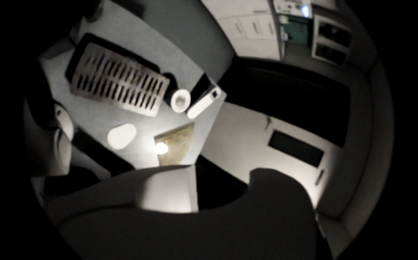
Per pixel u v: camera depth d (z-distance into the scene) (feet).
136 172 0.165
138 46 0.591
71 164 0.401
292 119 13.662
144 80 0.729
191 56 4.198
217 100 1.555
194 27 3.585
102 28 0.315
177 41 3.433
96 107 0.529
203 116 1.457
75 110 0.398
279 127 3.787
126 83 0.572
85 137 0.502
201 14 3.423
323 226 1.230
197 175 8.304
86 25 0.200
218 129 5.107
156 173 0.175
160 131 1.046
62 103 0.294
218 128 5.120
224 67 6.037
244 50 5.257
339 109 5.616
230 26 3.881
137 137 0.874
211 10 3.196
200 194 9.675
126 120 0.751
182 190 0.234
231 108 5.043
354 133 2.030
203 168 8.587
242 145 4.371
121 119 0.715
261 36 3.687
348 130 2.284
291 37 3.746
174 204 0.205
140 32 0.541
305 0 0.881
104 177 0.678
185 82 1.054
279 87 6.313
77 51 0.258
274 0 1.622
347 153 2.146
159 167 0.228
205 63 4.911
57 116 0.252
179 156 1.371
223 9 2.964
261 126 4.167
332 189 2.189
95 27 0.269
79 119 0.439
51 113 0.203
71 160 0.403
